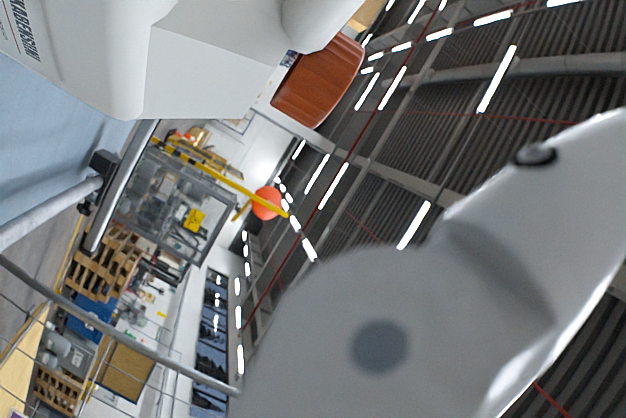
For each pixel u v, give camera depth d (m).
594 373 4.057
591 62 5.699
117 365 7.818
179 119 10.221
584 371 4.108
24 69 0.348
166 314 14.506
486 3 11.694
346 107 22.598
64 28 0.109
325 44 0.151
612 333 4.021
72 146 0.657
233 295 19.911
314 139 16.896
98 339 6.134
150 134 0.805
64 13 0.100
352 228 13.407
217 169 24.264
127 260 5.994
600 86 6.089
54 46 0.123
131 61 0.123
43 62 0.136
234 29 0.129
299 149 23.098
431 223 9.404
